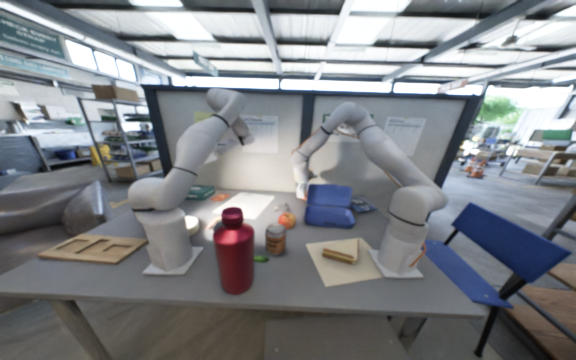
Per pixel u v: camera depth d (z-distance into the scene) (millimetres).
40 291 423
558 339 825
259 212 844
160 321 889
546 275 1266
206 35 4884
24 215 955
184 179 439
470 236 857
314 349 510
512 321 946
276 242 535
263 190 1199
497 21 3271
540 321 902
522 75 7005
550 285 1183
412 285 475
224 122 531
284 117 1011
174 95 983
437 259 887
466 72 6848
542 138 5621
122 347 782
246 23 4093
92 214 794
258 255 565
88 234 622
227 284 412
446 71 6812
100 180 2954
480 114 27065
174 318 905
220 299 419
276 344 518
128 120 2944
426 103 962
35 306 940
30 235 903
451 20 3703
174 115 1025
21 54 3220
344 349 512
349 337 542
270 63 6596
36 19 2522
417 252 476
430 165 1097
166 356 757
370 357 496
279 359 485
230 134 1058
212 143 501
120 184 2799
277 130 1040
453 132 1017
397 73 6502
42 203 1008
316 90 937
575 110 6691
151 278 469
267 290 446
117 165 3950
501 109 25414
